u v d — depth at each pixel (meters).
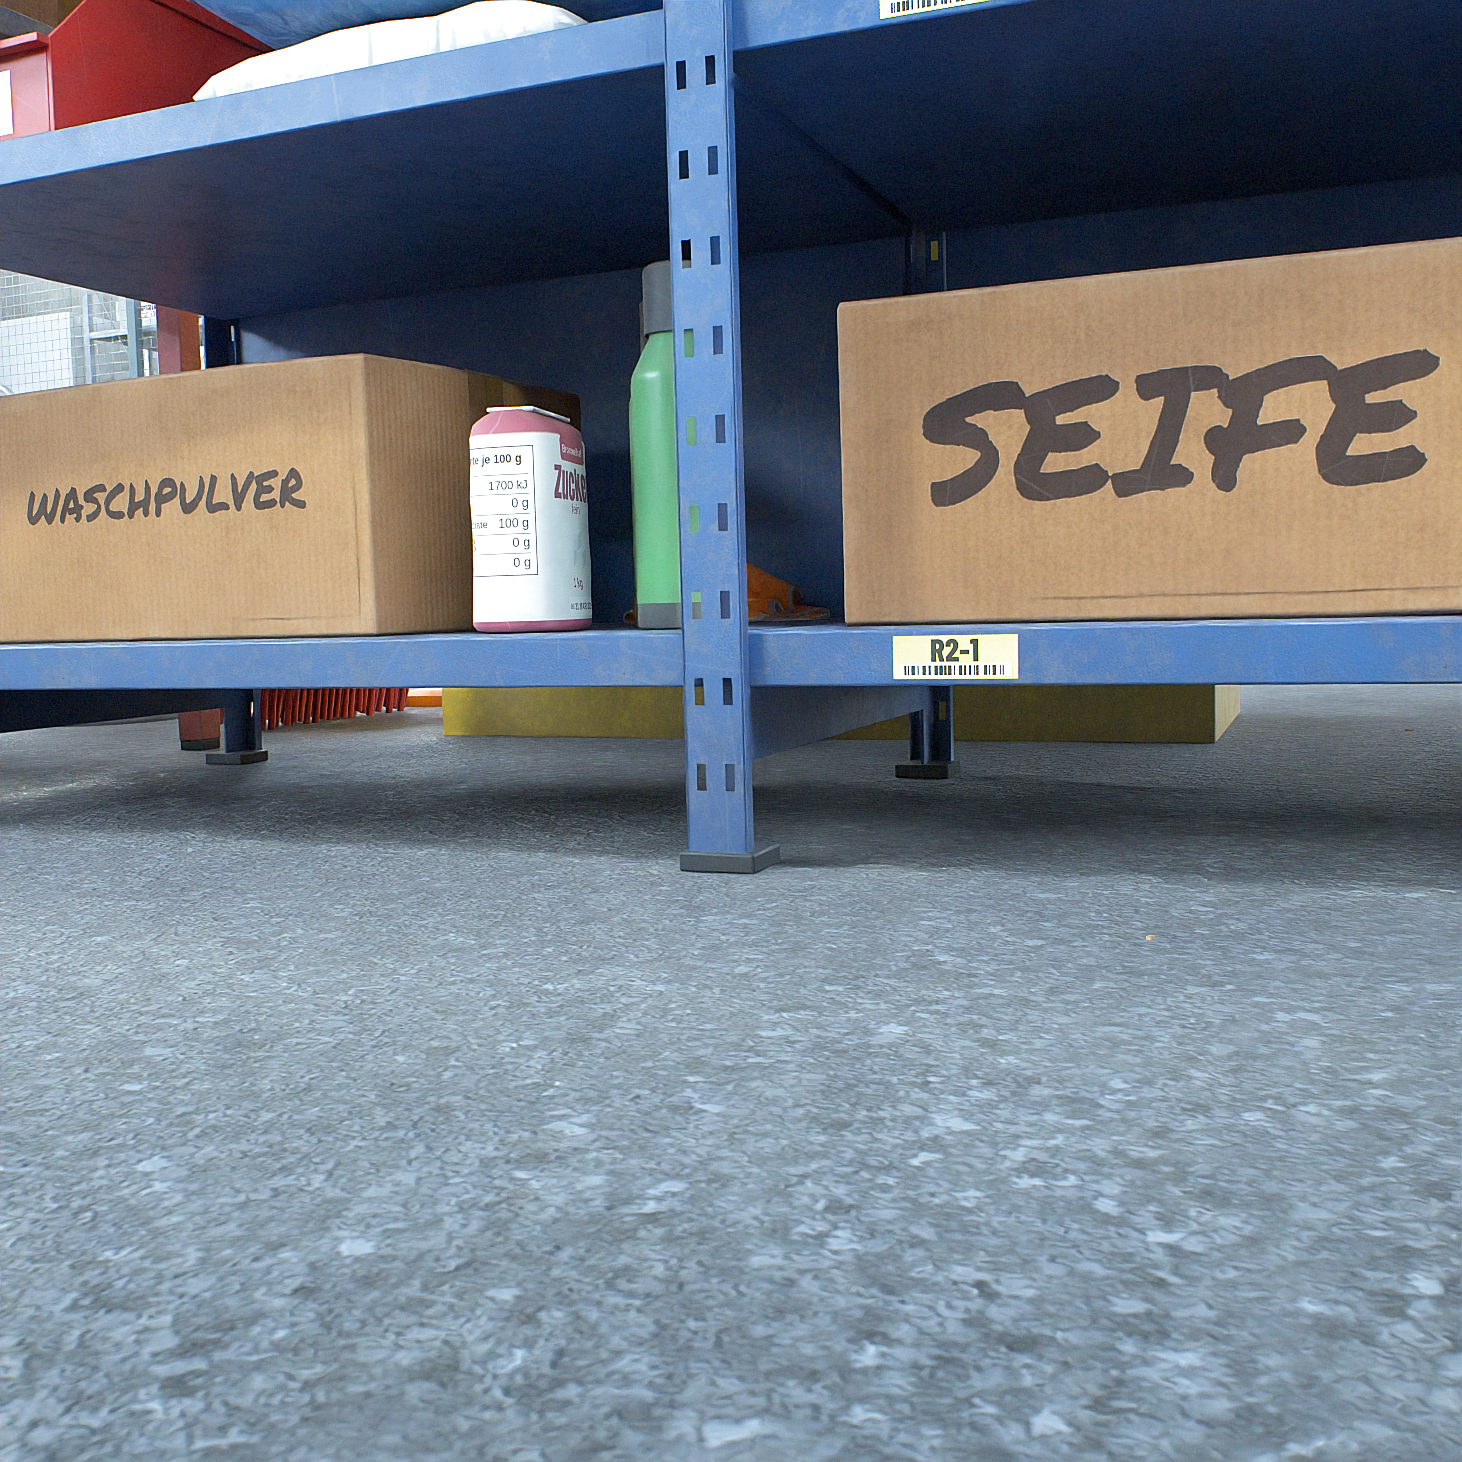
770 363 1.363
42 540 1.186
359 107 0.942
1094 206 1.210
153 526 1.134
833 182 1.121
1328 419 0.817
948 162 1.076
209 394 1.100
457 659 0.951
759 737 0.938
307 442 1.066
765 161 1.062
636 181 1.104
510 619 1.017
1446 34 0.840
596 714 1.792
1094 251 1.247
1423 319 0.794
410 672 0.965
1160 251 1.228
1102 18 0.809
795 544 1.369
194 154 1.003
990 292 0.889
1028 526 0.891
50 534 1.182
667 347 0.999
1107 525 0.872
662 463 0.998
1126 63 0.879
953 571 0.913
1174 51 0.861
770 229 1.260
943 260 1.291
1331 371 0.814
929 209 1.208
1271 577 0.837
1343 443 0.815
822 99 0.932
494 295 1.463
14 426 1.190
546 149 1.019
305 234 1.229
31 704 1.354
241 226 1.196
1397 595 0.813
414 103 0.927
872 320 0.919
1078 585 0.882
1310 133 1.023
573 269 1.390
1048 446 0.882
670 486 0.998
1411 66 0.892
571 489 1.041
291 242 1.254
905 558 0.924
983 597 0.906
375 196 1.122
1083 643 0.803
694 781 0.884
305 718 2.137
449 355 1.487
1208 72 0.898
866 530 0.933
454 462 1.135
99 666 1.063
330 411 1.056
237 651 1.016
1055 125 0.995
